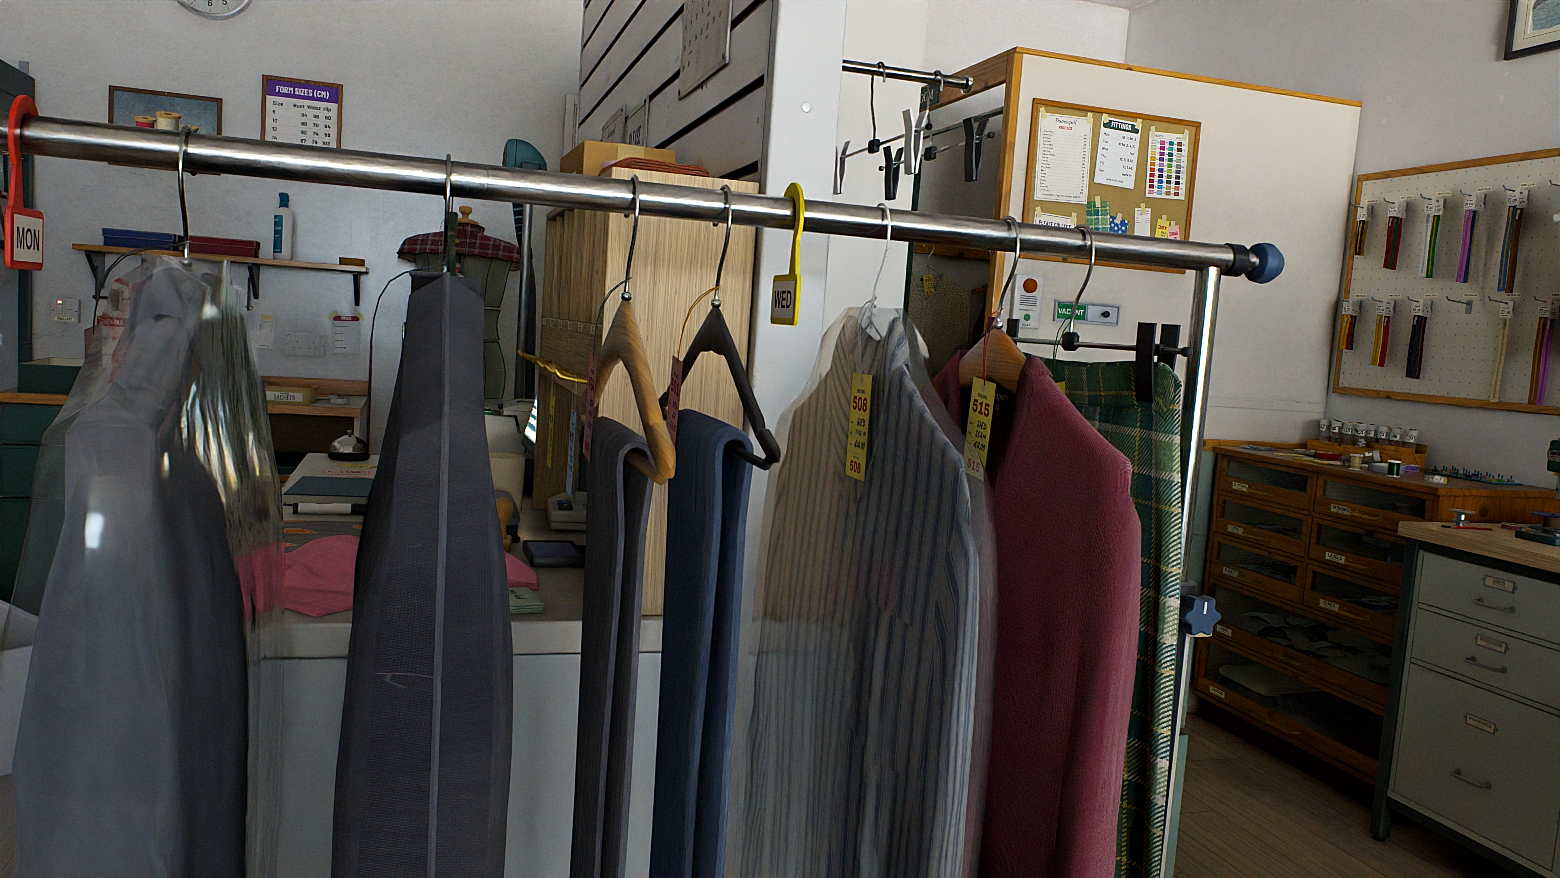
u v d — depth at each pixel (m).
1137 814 0.964
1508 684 2.697
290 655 1.204
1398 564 3.288
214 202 4.261
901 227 1.004
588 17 2.900
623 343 0.919
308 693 1.214
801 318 1.330
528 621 1.277
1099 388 1.023
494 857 0.720
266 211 4.317
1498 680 2.722
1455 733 2.828
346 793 0.693
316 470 2.253
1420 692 2.930
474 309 0.819
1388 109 3.838
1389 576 3.196
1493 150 3.452
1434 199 3.564
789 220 0.974
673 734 0.980
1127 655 0.851
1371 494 3.519
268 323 4.361
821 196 1.320
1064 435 0.927
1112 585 0.851
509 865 1.300
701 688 0.921
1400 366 3.724
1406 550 2.982
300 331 4.400
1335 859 2.906
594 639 0.949
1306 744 3.474
